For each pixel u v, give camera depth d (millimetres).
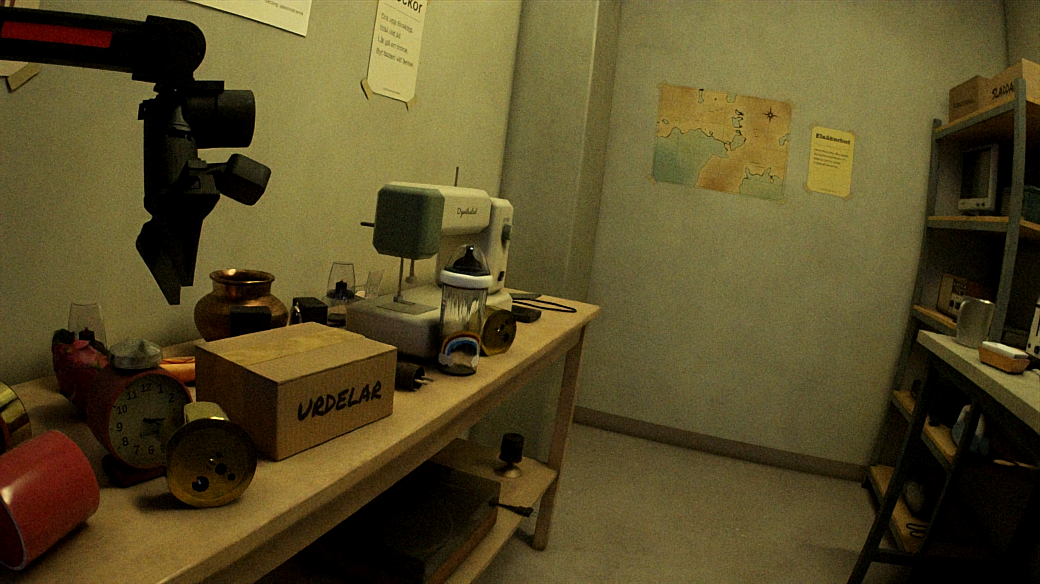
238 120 541
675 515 2052
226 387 601
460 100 1663
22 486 310
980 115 1452
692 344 2628
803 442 2453
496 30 1786
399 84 1356
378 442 659
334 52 1115
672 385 2689
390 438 674
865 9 2046
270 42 947
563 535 1879
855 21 2081
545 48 1923
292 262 1145
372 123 1296
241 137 555
